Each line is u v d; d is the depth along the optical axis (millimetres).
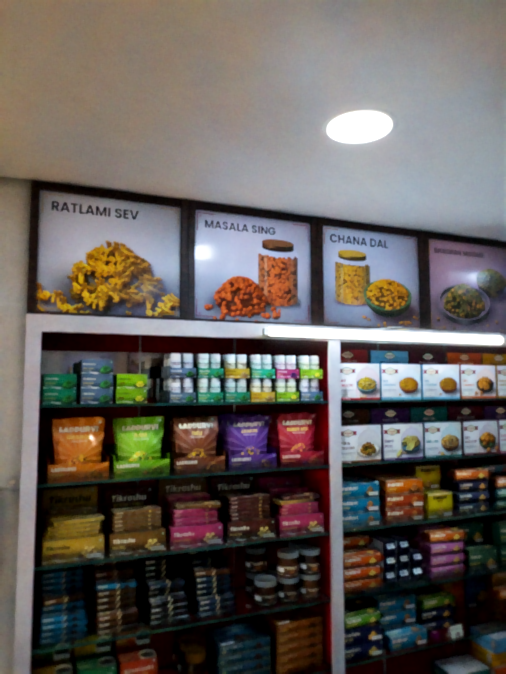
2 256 1997
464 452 2400
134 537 1845
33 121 1594
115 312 2125
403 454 2276
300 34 1197
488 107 1515
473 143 1742
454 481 2414
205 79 1374
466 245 2843
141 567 1970
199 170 1961
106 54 1270
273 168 1944
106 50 1254
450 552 2350
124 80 1379
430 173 1991
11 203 2024
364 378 2233
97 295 2104
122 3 1099
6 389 1966
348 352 2314
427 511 2317
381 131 1651
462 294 2805
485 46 1241
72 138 1704
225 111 1536
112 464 1868
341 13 1130
